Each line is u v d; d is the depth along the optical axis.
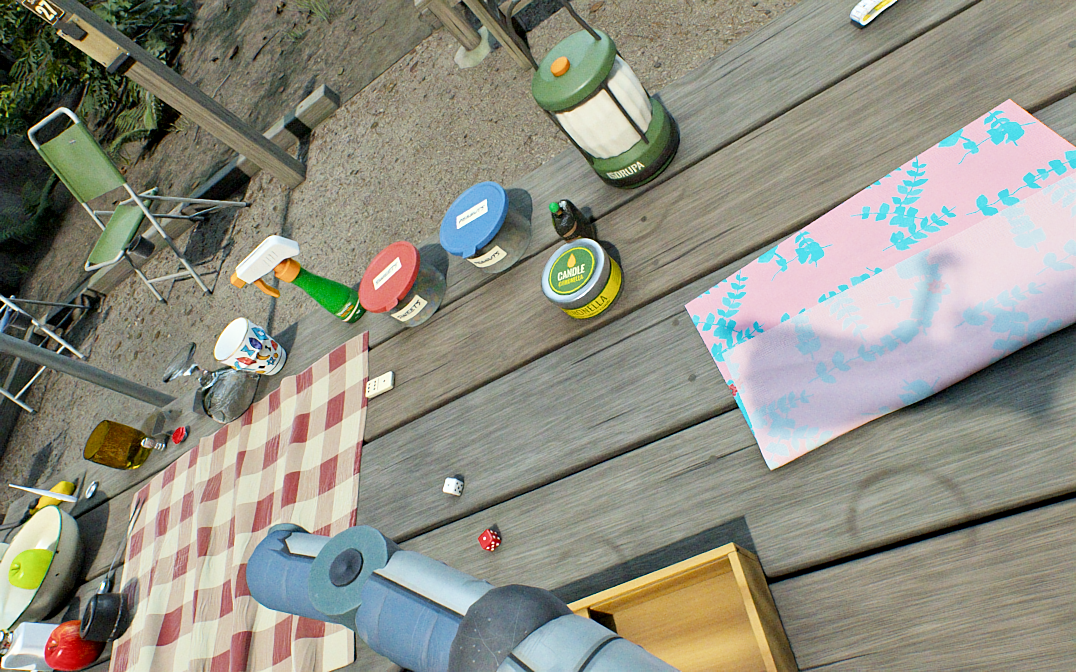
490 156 2.414
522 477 0.722
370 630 0.115
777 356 0.611
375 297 0.919
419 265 0.903
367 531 0.126
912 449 0.515
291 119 3.457
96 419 3.472
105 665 1.026
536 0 2.738
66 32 2.560
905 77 0.666
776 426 0.574
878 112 0.666
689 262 0.720
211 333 3.122
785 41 0.782
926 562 0.477
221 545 0.988
